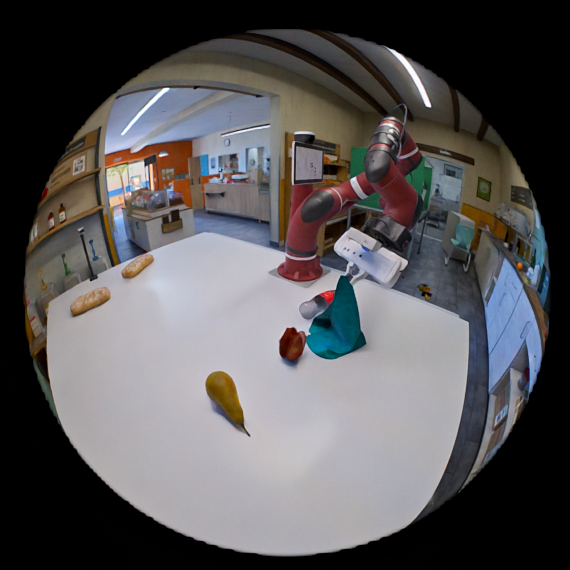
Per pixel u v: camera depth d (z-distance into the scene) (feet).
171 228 10.951
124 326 2.238
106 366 1.689
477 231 11.685
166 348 2.017
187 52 3.362
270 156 9.938
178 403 1.510
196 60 4.093
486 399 3.742
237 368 1.879
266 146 21.795
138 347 1.982
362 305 2.724
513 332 3.405
